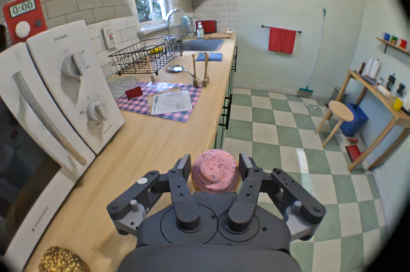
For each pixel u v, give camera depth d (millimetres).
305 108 1523
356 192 491
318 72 1401
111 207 62
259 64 1766
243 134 1368
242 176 119
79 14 391
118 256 103
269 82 1868
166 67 630
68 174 168
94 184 196
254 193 65
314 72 1435
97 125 233
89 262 85
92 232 125
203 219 57
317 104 1543
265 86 1932
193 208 58
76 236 113
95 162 236
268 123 1433
